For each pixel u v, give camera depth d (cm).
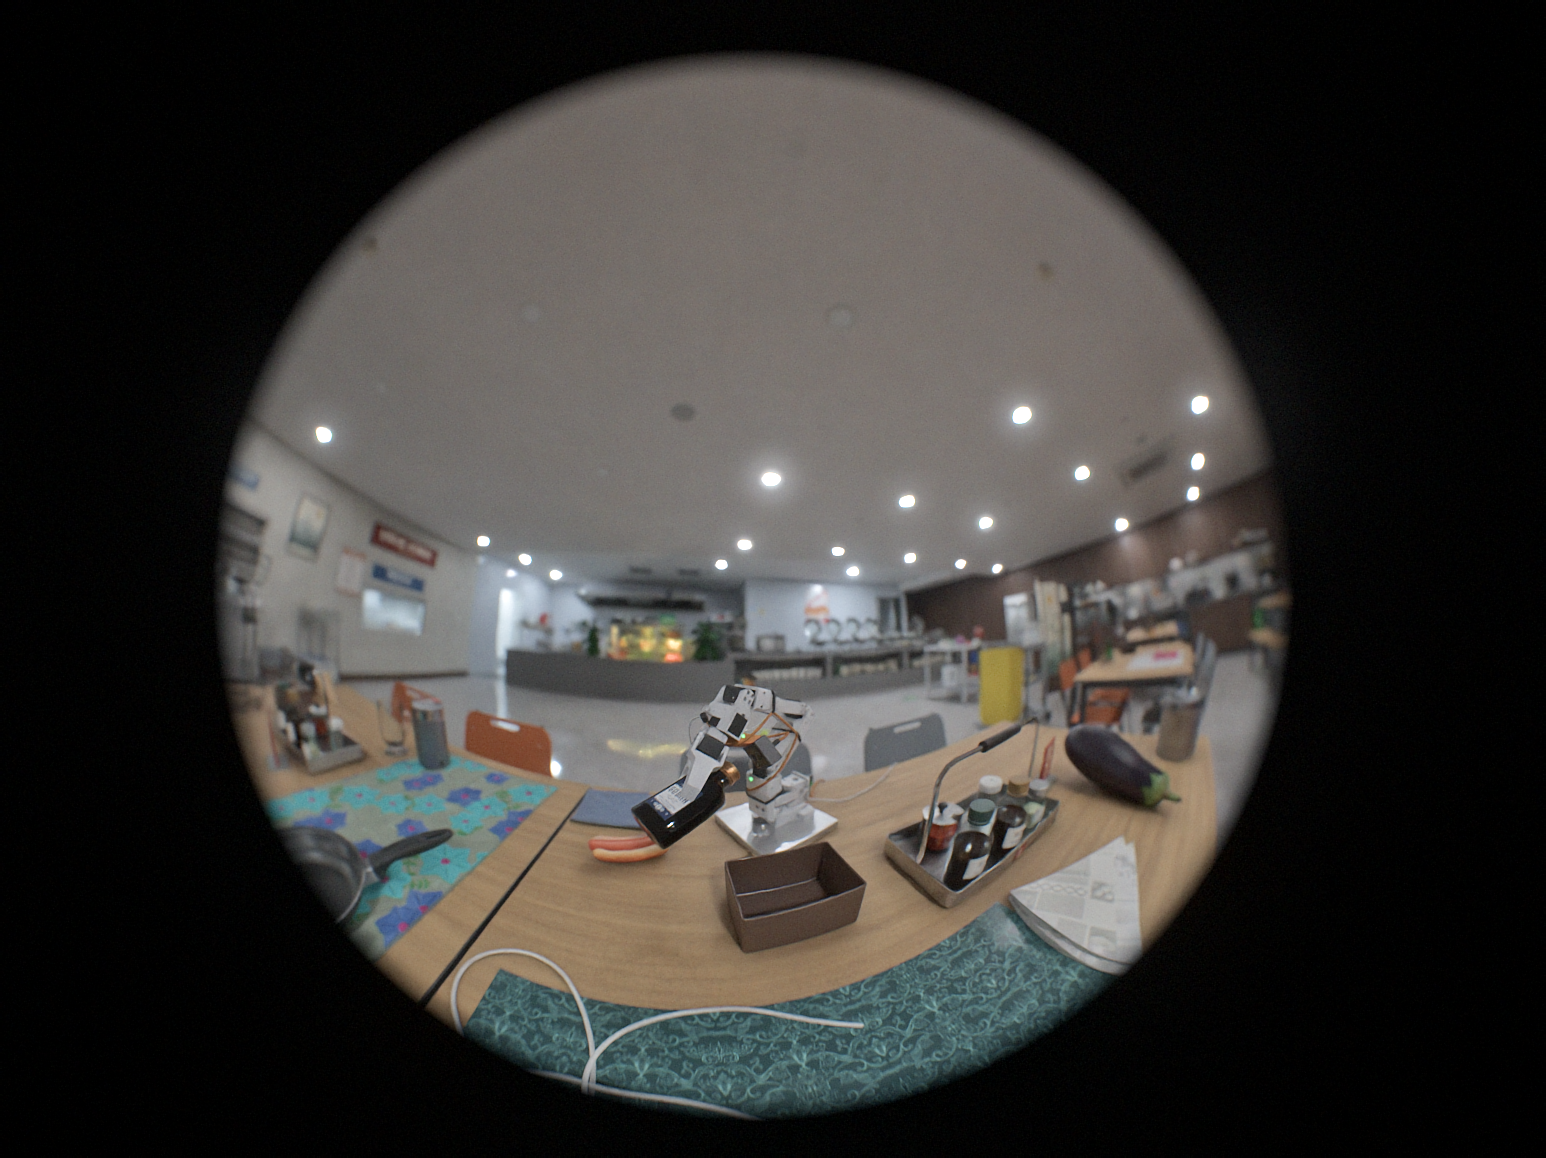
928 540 377.0
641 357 111.8
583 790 42.4
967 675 534.9
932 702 359.0
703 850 30.5
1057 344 52.9
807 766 66.9
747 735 34.4
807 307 86.5
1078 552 327.7
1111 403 58.7
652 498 271.8
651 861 26.1
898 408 146.0
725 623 843.0
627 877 21.5
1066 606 136.7
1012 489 208.9
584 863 21.8
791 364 122.7
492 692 303.7
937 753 58.7
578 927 10.4
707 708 35.7
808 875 23.4
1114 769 12.6
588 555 505.0
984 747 24.4
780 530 362.3
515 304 54.8
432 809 15.2
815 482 246.7
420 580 248.7
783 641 543.3
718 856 29.2
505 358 82.6
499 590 488.7
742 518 326.5
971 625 652.5
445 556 309.9
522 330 71.1
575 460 193.9
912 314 78.6
